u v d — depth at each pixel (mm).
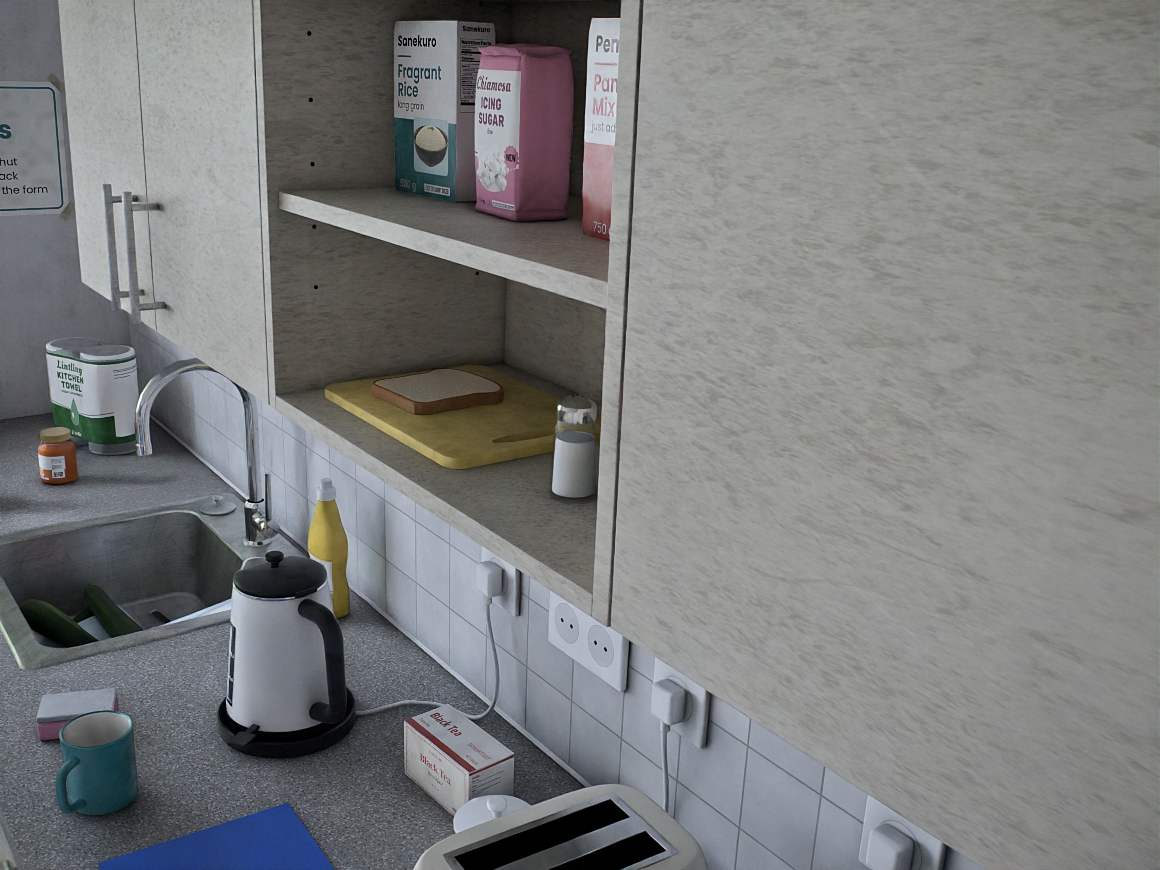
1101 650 486
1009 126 483
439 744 1366
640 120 675
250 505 2050
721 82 616
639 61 670
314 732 1475
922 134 519
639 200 687
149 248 1511
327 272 1217
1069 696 502
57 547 2103
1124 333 456
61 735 1316
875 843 995
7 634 1721
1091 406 473
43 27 2546
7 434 2613
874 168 544
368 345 1270
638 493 732
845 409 582
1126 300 453
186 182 1350
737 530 662
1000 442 511
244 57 1149
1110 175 450
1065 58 458
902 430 554
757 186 607
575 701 1419
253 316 1237
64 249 2705
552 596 1401
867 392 568
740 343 636
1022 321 493
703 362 663
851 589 597
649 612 742
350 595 1906
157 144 1418
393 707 1574
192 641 1735
